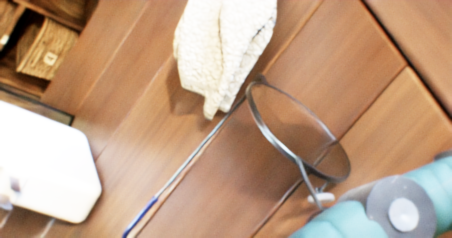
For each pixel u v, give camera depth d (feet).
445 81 0.786
